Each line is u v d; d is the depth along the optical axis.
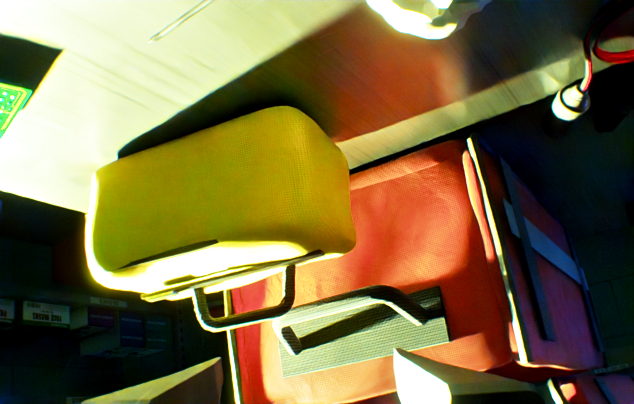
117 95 0.393
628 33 0.408
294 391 0.534
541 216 0.681
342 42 0.375
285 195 0.394
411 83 0.432
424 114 0.478
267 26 0.350
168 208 0.424
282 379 0.542
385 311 0.502
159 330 2.483
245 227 0.399
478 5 0.296
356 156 0.532
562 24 0.388
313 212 0.397
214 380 0.247
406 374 0.235
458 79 0.435
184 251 0.415
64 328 2.124
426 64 0.411
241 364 0.571
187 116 0.430
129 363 2.791
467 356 0.463
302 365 0.531
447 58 0.408
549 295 0.573
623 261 2.426
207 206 0.414
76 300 2.145
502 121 0.509
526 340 0.443
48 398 1.932
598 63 0.440
